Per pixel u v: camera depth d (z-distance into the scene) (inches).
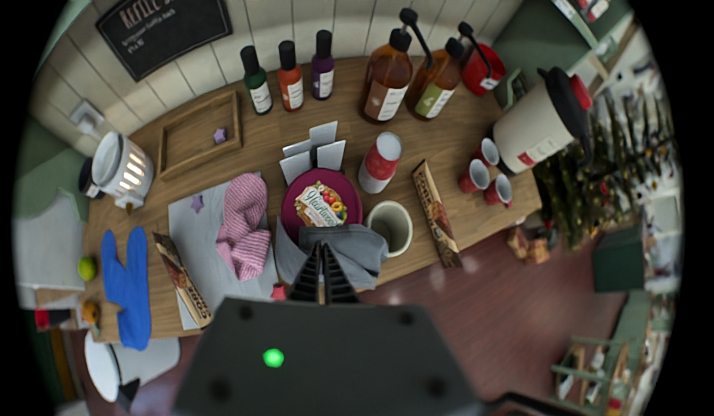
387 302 48.18
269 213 14.82
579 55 8.43
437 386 2.03
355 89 17.73
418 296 49.38
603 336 60.06
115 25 5.06
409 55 19.73
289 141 15.99
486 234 17.01
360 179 15.74
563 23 8.51
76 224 10.53
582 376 34.09
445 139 18.13
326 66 13.66
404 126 17.68
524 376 48.96
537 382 49.11
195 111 14.56
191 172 14.44
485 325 50.35
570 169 35.71
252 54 10.88
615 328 63.43
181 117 14.17
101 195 11.96
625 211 64.51
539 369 50.14
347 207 11.10
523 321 52.37
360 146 16.70
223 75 15.20
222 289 13.33
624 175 18.31
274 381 2.00
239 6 10.17
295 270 9.98
